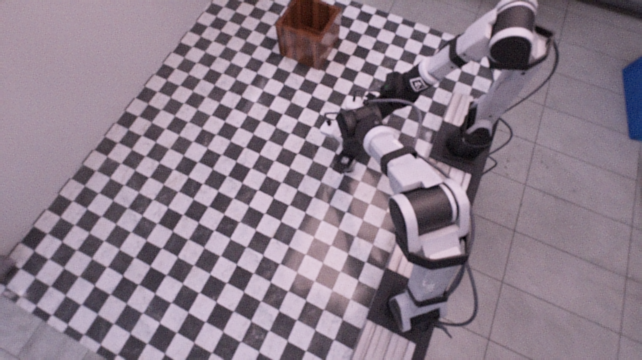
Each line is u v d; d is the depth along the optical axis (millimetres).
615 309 1604
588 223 1758
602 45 2198
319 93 992
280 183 887
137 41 913
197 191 879
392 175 457
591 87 2075
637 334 1564
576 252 1703
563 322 1582
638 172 1865
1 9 602
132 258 815
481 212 1780
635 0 2242
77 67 783
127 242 829
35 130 752
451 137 841
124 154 918
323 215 855
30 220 836
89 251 821
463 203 413
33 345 1544
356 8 1117
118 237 834
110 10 800
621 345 1547
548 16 2291
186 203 866
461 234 435
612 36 2226
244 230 841
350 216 854
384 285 749
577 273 1665
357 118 588
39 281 795
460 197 413
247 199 871
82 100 831
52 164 828
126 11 842
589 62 2146
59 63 740
